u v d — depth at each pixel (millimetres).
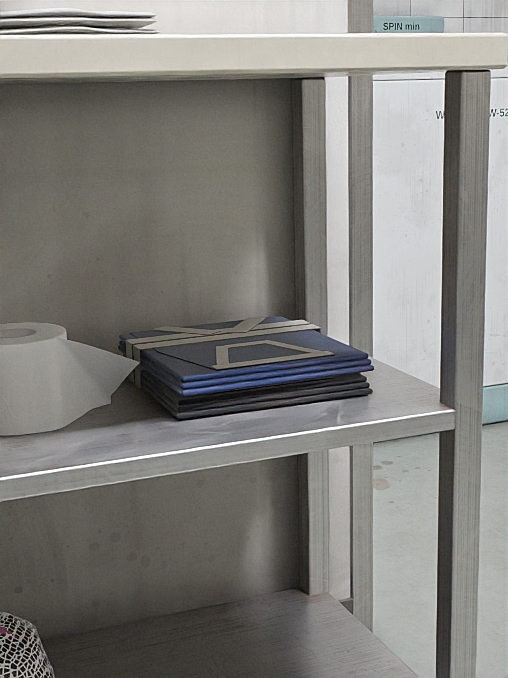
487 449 2239
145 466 879
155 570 1312
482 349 978
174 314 1255
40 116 1152
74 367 971
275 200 1274
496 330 2354
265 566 1369
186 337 1106
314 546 1337
